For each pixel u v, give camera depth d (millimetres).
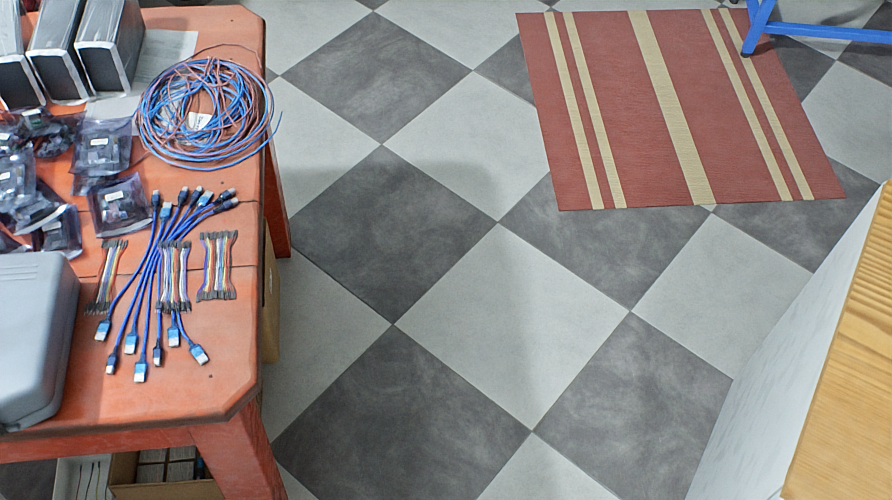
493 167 2339
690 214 2270
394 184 2284
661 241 2210
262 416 1861
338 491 1767
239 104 1401
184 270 1201
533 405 1908
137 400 1083
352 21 2687
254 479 1330
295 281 2079
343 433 1846
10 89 1346
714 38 2716
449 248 2163
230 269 1209
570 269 2142
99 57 1348
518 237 2195
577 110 2485
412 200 2253
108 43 1326
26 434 1059
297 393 1898
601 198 2284
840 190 2344
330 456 1813
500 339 2008
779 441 1168
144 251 1223
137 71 1446
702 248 2202
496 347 1994
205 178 1312
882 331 1149
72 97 1395
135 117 1369
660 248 2196
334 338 1988
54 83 1367
